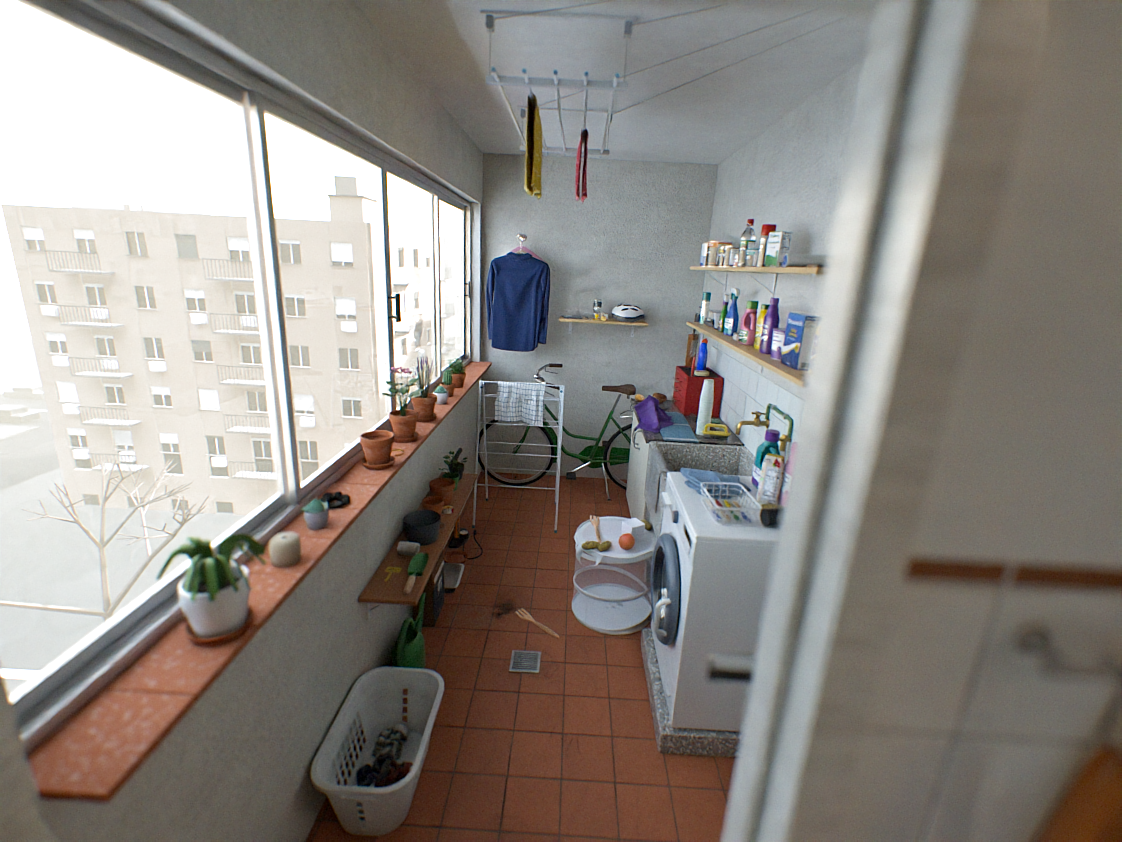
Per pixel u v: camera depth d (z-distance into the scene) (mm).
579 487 4560
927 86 348
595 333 4426
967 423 385
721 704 2036
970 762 470
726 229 3714
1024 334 366
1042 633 422
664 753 2092
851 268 408
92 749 878
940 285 354
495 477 4492
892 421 381
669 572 2061
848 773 471
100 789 815
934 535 410
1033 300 360
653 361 4479
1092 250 350
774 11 1659
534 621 2809
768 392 2741
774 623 517
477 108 2886
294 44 1397
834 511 437
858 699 449
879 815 490
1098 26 316
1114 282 355
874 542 408
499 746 2086
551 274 4304
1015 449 389
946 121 328
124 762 859
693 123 2960
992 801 482
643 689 2405
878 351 387
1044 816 485
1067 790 404
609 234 4206
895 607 423
